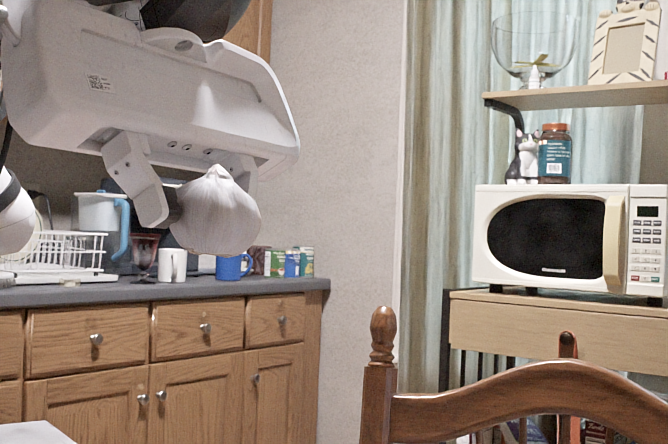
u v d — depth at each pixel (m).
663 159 2.117
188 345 2.240
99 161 2.720
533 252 1.817
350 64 2.769
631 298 1.894
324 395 2.786
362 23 2.744
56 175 2.583
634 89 1.832
